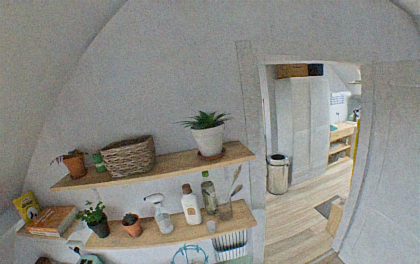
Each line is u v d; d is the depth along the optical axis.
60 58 0.438
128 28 0.566
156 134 0.682
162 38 0.602
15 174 0.481
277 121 3.004
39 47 0.315
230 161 0.547
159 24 0.586
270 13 0.647
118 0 0.485
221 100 0.699
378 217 0.829
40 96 0.449
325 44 0.714
